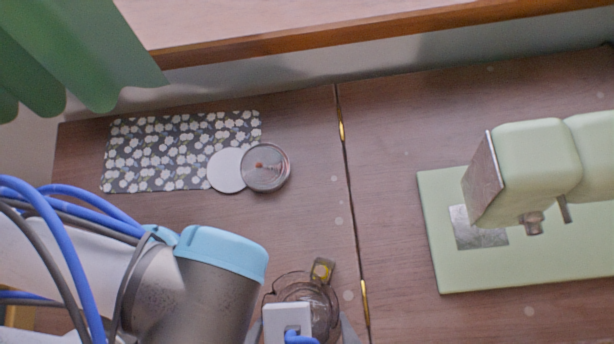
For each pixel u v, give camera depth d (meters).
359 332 0.660
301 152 0.771
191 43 0.686
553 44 0.819
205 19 0.699
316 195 0.741
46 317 0.719
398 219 0.712
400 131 0.765
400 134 0.763
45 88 0.578
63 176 0.805
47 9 0.479
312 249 0.710
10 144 0.971
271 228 0.730
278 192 0.750
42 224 0.335
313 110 0.797
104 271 0.308
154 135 0.813
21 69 0.537
